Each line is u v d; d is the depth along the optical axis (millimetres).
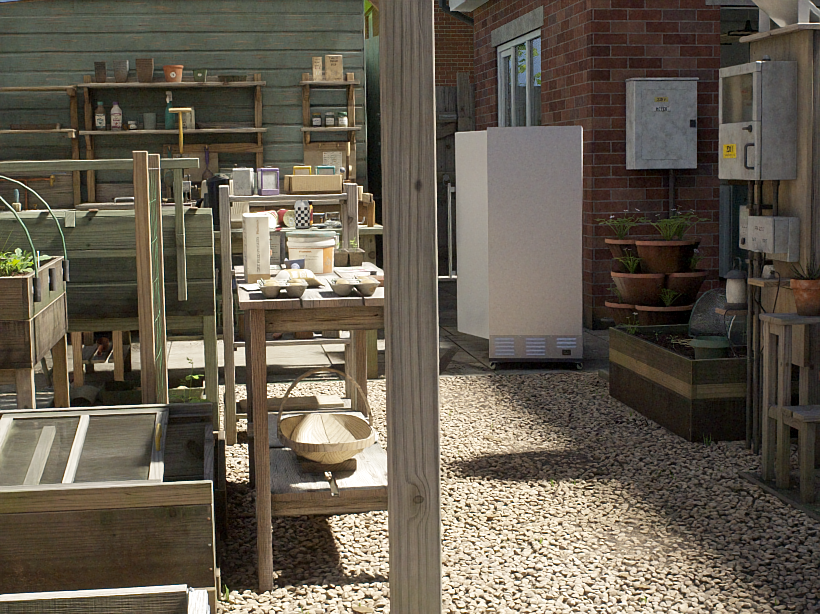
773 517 3906
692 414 4940
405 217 1837
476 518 3951
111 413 3579
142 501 3087
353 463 3564
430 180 1837
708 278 8404
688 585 3296
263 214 3852
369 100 9354
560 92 8902
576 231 6633
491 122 11190
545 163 6618
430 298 1854
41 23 8370
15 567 3063
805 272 4405
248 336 4335
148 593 1563
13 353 3621
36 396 5005
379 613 3117
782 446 4212
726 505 4044
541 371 6720
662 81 8051
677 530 3789
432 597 1901
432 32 1815
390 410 1877
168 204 6778
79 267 4619
